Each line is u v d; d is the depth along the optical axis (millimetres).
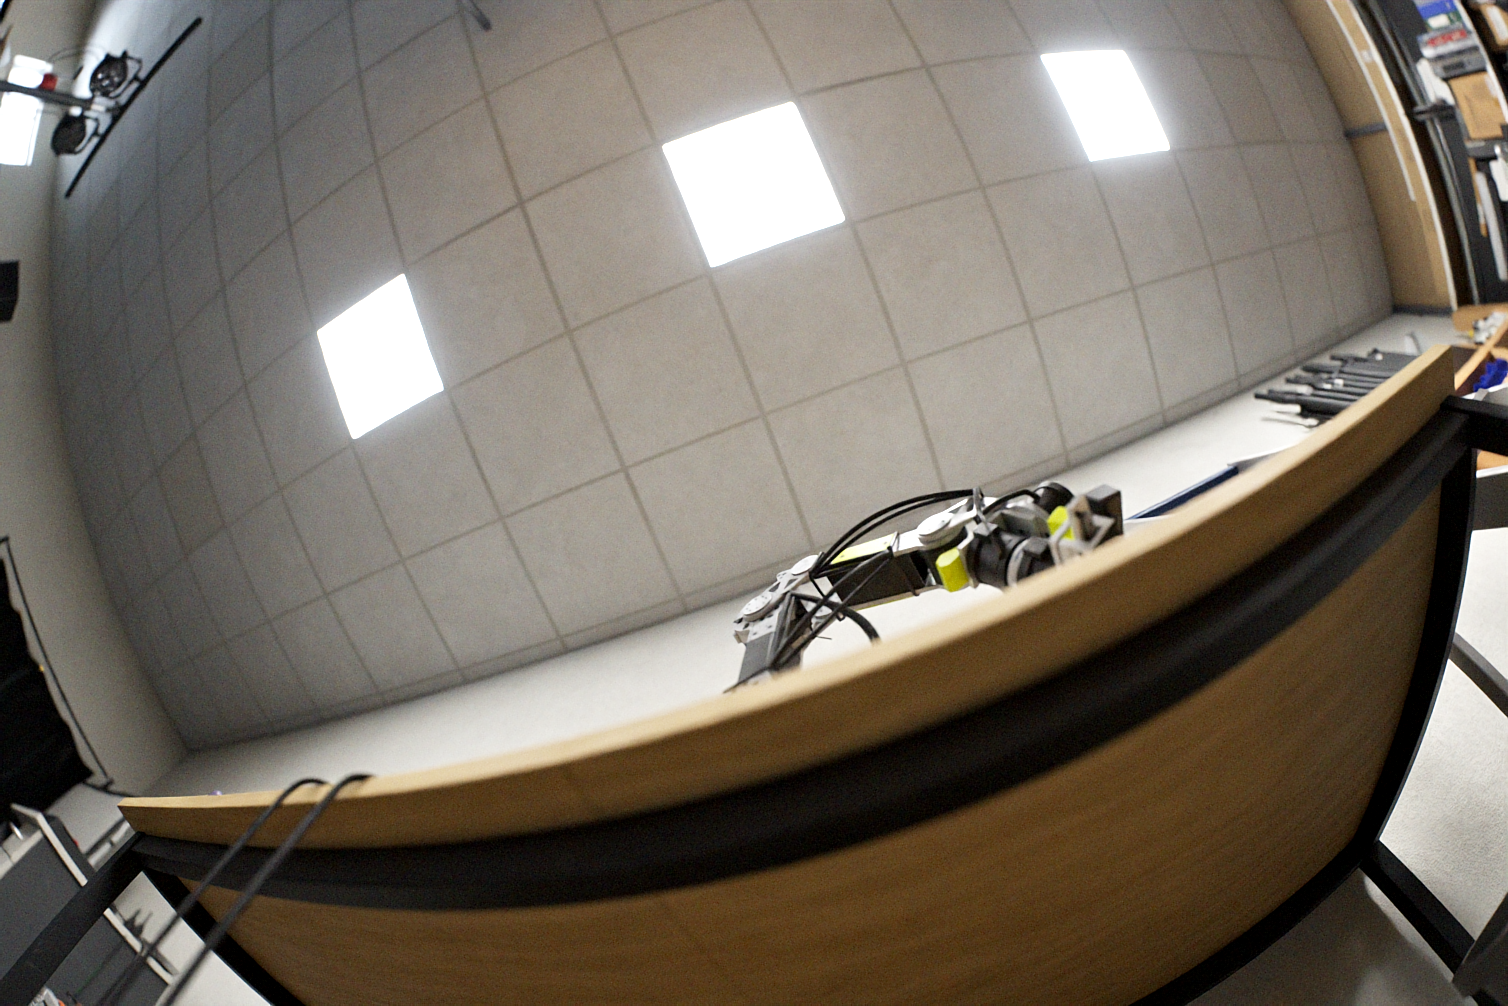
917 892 284
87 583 2170
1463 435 180
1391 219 1671
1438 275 1337
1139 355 2111
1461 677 367
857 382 2145
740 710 254
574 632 2371
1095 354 2114
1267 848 307
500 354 2112
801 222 2011
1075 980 331
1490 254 840
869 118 1911
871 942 296
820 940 294
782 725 254
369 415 2157
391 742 2017
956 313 2086
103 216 1771
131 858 276
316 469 2208
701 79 1873
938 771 222
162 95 1613
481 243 2010
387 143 1884
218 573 2332
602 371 2133
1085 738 214
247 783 1925
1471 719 293
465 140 1904
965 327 2098
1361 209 1832
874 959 302
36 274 1623
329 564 2310
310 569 2318
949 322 2094
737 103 1899
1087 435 2191
